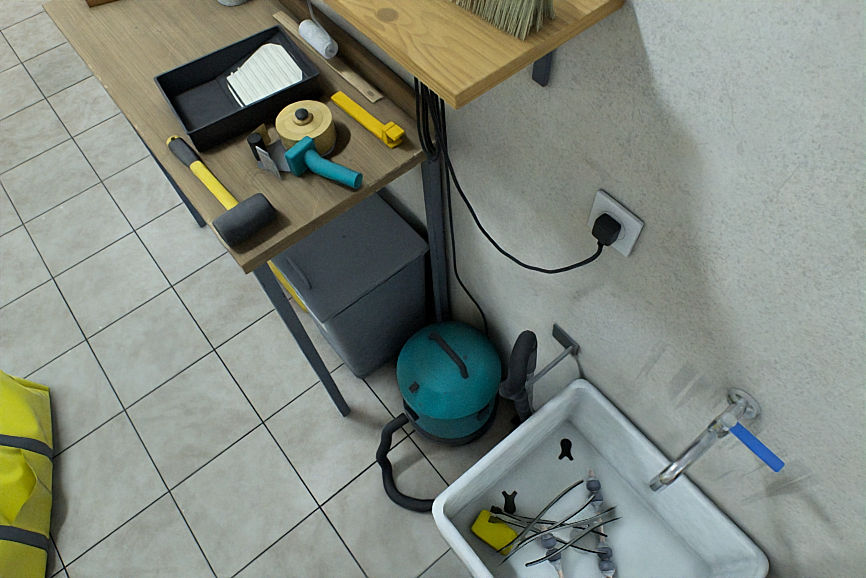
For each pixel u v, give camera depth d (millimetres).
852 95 492
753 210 646
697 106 625
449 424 1554
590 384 1259
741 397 850
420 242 1506
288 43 1235
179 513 1694
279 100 1159
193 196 1095
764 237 656
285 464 1751
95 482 1751
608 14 615
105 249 2189
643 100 681
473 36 581
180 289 2083
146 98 1239
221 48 1217
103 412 1862
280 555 1624
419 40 582
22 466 1598
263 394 1867
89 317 2043
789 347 726
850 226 564
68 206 2304
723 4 536
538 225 1054
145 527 1679
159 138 1177
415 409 1517
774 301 701
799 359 724
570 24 584
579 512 1357
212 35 1336
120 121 2534
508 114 923
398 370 1550
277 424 1814
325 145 1117
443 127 1041
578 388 1259
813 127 536
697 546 1267
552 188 946
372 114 1182
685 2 565
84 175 2384
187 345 1968
